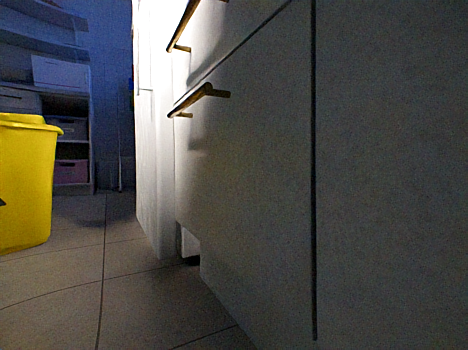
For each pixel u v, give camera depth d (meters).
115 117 2.781
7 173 0.802
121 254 0.774
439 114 0.120
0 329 0.481
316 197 0.188
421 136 0.126
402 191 0.134
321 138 0.183
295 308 0.212
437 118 0.121
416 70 0.128
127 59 2.833
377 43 0.145
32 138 0.841
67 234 0.995
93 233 1.004
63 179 2.122
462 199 0.114
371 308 0.151
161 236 0.620
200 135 0.423
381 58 0.143
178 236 0.651
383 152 0.142
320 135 0.184
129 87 2.743
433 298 0.126
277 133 0.229
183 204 0.527
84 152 2.641
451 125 0.117
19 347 0.432
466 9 0.118
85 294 0.546
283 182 0.222
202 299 0.518
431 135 0.122
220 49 0.342
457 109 0.115
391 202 0.139
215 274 0.536
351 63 0.160
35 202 0.854
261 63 0.252
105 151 2.738
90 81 2.484
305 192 0.198
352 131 0.160
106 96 2.739
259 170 0.257
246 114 0.280
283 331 0.328
